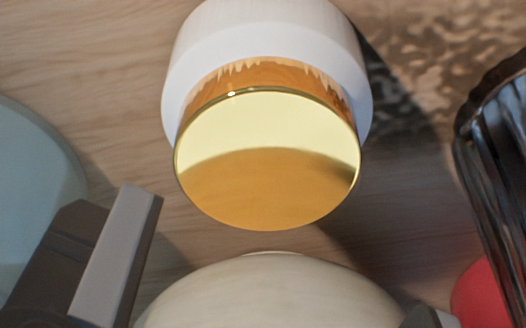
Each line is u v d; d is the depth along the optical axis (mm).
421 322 110
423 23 195
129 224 84
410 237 269
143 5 183
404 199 252
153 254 264
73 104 206
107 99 206
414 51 202
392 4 190
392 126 225
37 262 74
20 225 245
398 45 200
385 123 223
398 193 249
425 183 246
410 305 304
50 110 207
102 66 196
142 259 79
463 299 283
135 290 73
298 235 262
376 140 229
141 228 85
